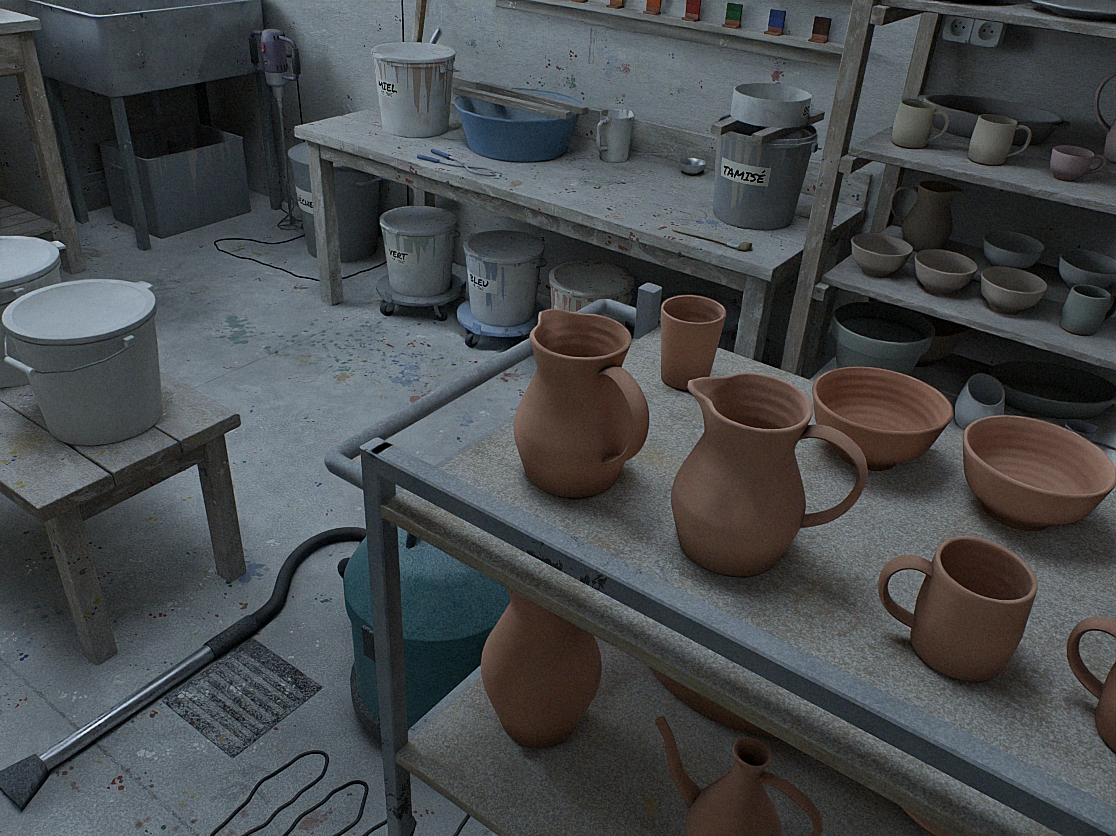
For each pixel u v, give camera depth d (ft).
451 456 3.478
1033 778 2.096
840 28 8.541
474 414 9.452
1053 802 2.048
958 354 9.107
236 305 11.241
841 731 2.427
